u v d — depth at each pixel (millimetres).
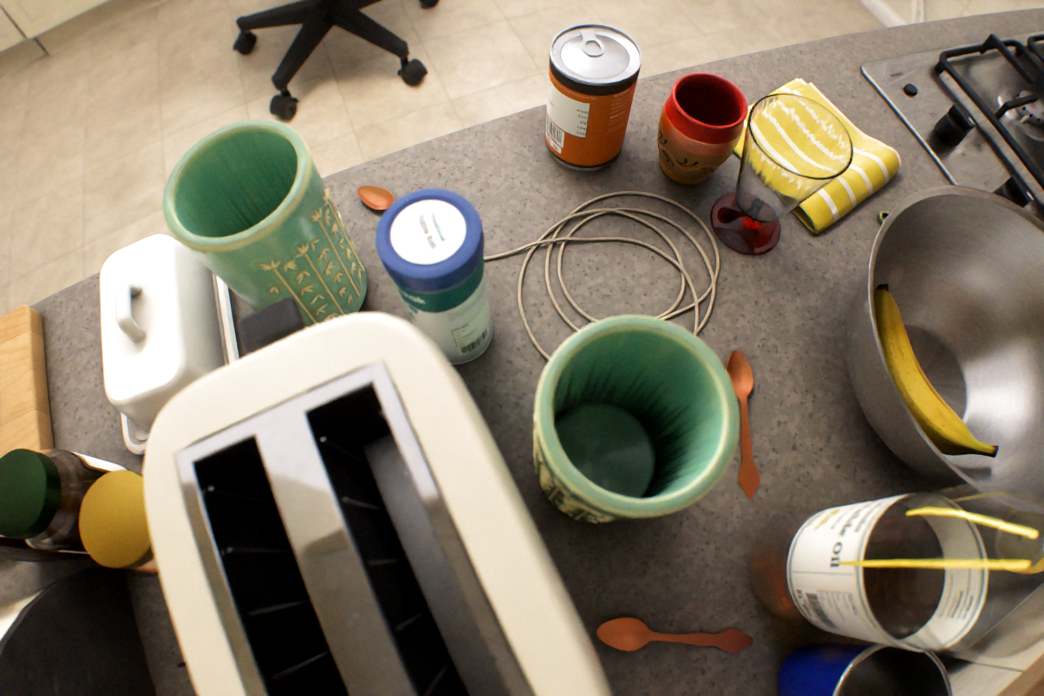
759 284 457
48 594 283
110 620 330
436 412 225
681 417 323
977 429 397
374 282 459
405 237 303
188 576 200
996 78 562
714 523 389
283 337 269
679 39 1825
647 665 354
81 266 1513
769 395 423
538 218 480
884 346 386
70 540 314
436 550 271
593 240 469
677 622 364
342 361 232
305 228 321
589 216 478
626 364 322
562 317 444
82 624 301
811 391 423
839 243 473
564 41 416
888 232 359
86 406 420
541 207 484
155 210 1580
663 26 1851
